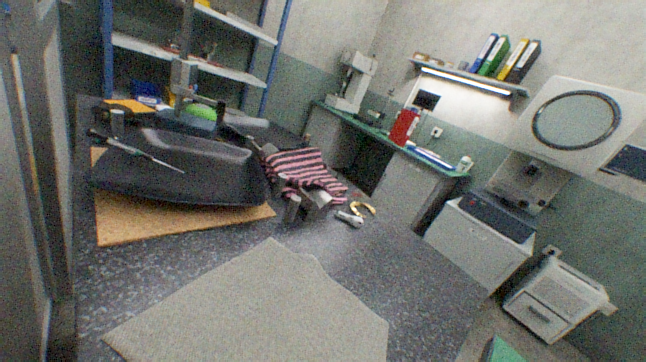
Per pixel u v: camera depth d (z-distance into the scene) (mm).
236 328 234
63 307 871
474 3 2161
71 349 782
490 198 1699
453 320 370
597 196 1688
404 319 335
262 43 2129
